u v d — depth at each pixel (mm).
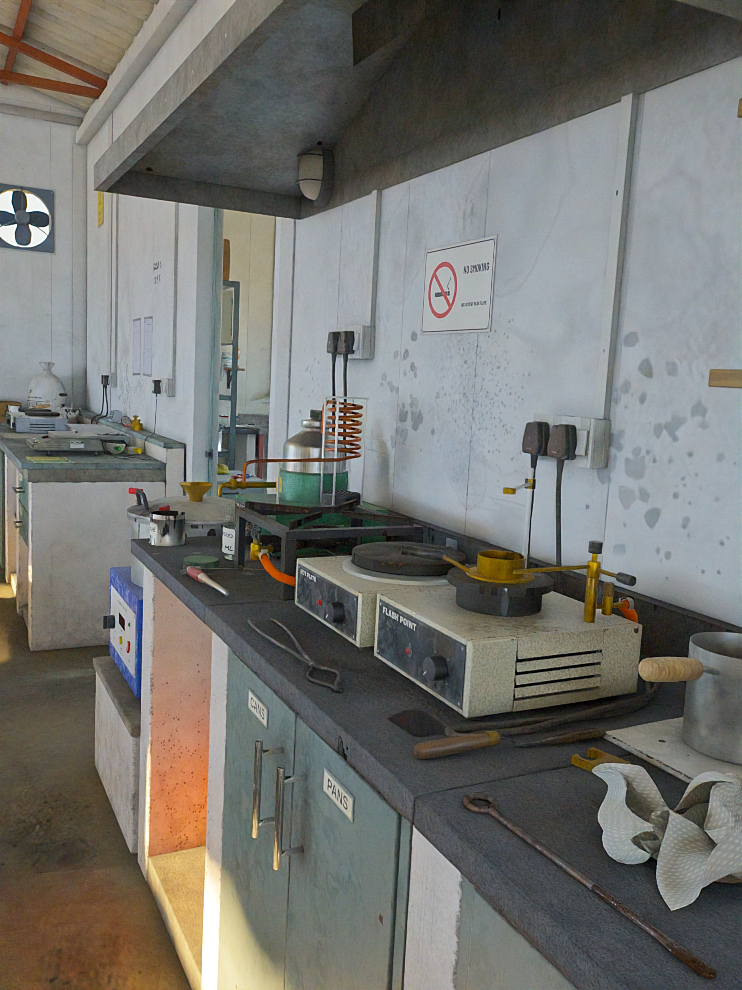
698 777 837
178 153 2491
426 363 2107
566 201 1639
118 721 2460
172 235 4266
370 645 1362
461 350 1968
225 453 5094
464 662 1091
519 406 1777
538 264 1716
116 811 2499
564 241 1646
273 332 3040
